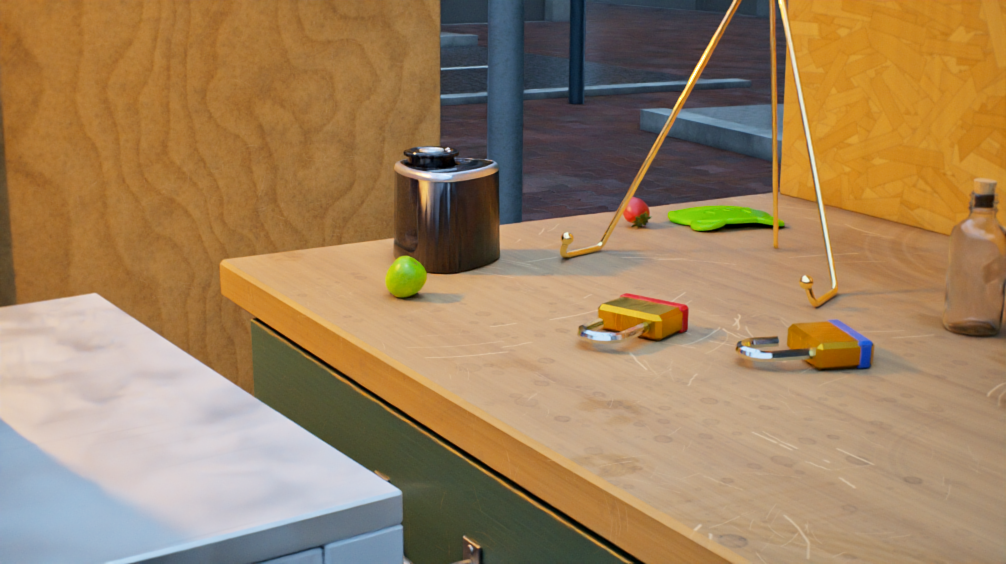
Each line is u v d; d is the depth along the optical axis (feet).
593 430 2.225
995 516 1.879
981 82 3.556
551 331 2.781
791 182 4.257
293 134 5.973
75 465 1.894
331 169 6.114
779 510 1.911
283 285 3.118
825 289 3.135
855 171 4.011
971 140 3.615
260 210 5.968
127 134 5.558
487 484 2.349
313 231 6.134
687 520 1.879
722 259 3.417
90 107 5.444
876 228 3.813
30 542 1.641
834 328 2.624
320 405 2.951
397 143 6.268
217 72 5.714
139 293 5.742
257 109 5.853
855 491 1.976
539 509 2.209
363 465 2.794
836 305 2.997
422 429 2.548
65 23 5.306
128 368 2.333
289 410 3.117
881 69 3.864
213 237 5.874
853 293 3.101
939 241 3.658
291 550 1.749
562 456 2.114
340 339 2.769
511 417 2.282
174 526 1.706
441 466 2.490
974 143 3.607
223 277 3.345
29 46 5.247
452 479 2.459
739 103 30.668
